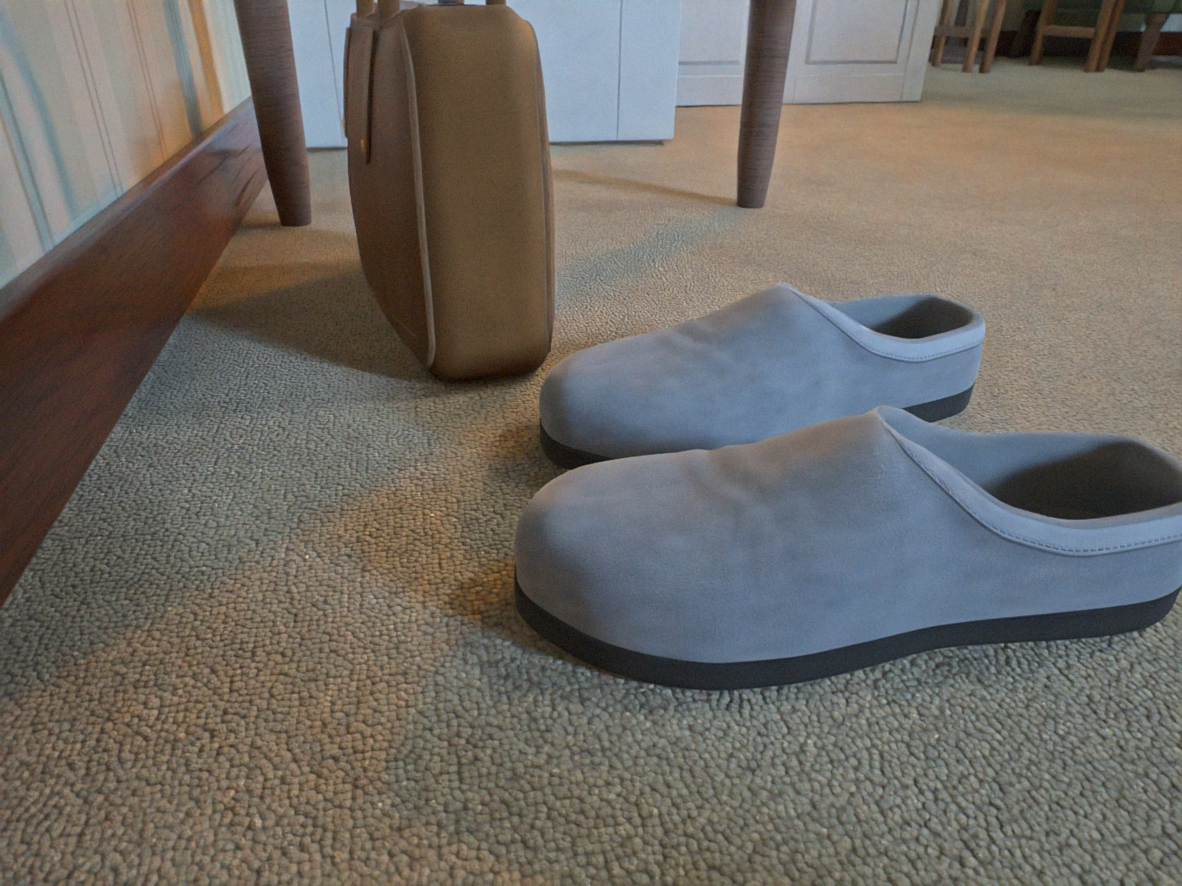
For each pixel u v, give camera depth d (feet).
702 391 1.295
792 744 0.877
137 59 1.971
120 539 1.190
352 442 1.451
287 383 1.665
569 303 2.110
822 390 1.358
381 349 1.828
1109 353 1.852
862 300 1.613
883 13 5.788
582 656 0.962
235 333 1.903
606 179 3.512
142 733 0.881
